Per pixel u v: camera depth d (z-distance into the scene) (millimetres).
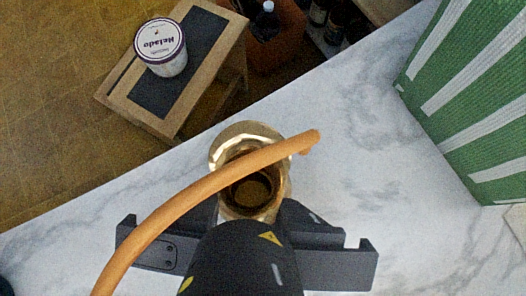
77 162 1292
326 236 177
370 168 327
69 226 338
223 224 172
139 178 356
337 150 342
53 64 1528
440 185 305
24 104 1448
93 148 1312
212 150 265
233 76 1258
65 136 1351
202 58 891
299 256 168
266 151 108
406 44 386
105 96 1135
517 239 258
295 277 128
